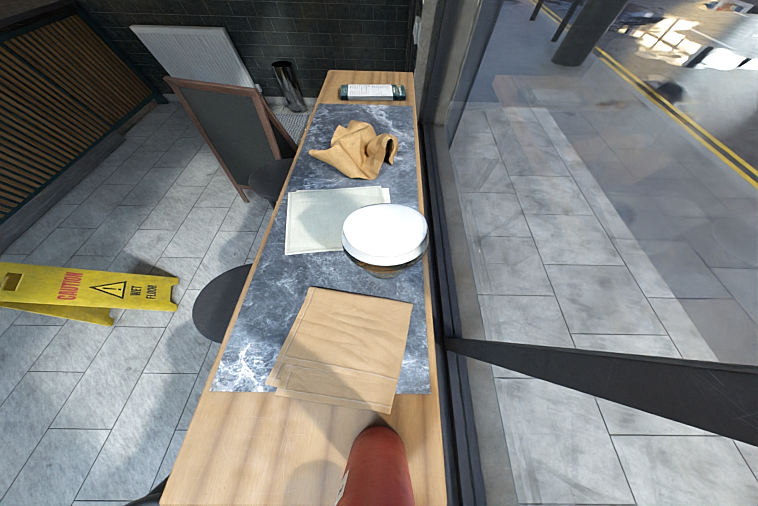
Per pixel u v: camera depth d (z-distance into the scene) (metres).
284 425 0.272
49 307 0.984
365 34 1.970
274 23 1.908
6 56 1.485
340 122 0.627
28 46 1.578
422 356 0.315
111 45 2.036
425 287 0.371
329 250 0.402
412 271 0.385
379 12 1.832
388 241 0.224
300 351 0.311
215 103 1.131
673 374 0.154
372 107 0.674
